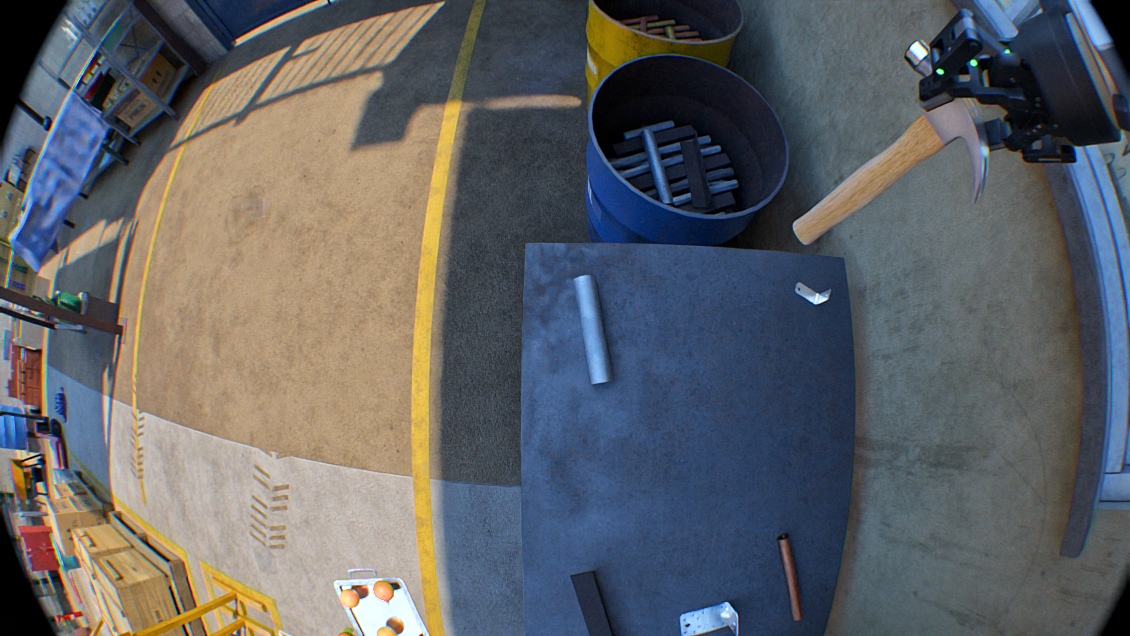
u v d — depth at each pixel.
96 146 0.767
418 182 1.372
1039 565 0.158
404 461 1.221
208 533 1.137
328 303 1.303
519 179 1.369
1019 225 0.277
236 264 1.334
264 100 1.486
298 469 1.207
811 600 0.576
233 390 1.249
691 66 0.855
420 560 1.165
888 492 0.568
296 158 1.409
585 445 0.632
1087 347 0.148
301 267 1.326
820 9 0.643
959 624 0.266
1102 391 0.116
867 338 0.694
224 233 1.361
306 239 1.342
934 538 0.408
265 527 1.160
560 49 1.474
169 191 1.424
